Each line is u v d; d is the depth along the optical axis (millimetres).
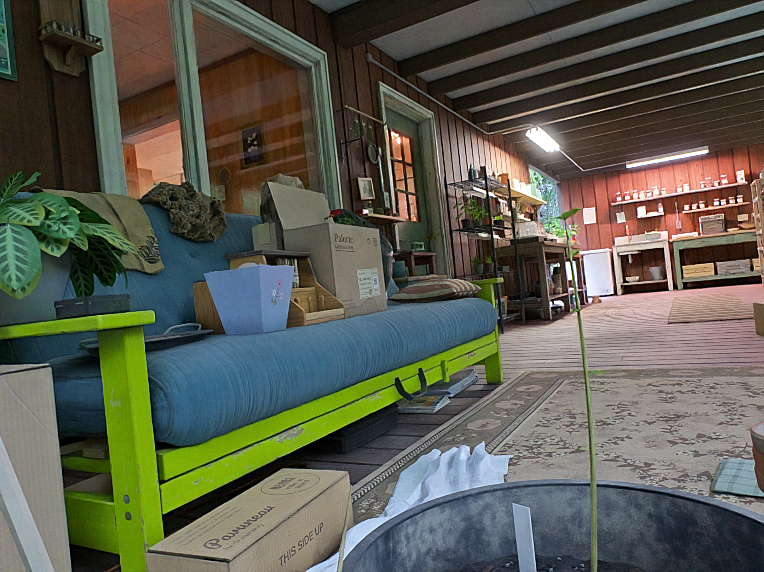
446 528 577
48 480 852
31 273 876
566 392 2208
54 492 858
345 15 3679
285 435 1226
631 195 9930
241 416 1075
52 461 860
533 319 6197
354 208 3759
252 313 1270
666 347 3149
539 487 597
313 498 989
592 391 2176
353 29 3654
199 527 908
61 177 1995
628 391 2112
